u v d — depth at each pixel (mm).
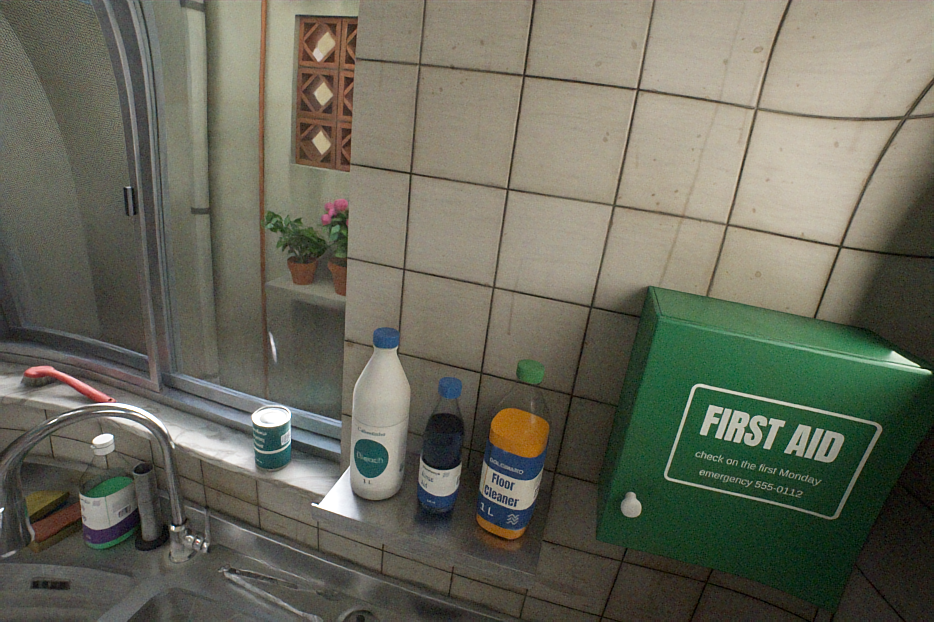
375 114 715
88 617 1080
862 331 607
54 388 1138
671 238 659
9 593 1094
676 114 612
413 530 715
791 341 539
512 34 634
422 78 682
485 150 689
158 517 1064
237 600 979
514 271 731
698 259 658
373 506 749
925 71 542
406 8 658
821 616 762
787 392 543
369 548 990
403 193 740
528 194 691
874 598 681
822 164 583
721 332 544
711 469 596
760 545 609
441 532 718
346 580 1013
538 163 675
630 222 667
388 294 800
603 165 654
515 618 938
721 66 581
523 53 638
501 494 693
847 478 554
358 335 839
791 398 544
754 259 638
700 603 824
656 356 572
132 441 1100
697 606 827
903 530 645
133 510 1075
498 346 776
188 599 997
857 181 579
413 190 735
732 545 620
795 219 610
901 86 547
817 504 573
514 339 765
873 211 584
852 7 538
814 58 554
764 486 584
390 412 707
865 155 569
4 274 1231
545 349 756
